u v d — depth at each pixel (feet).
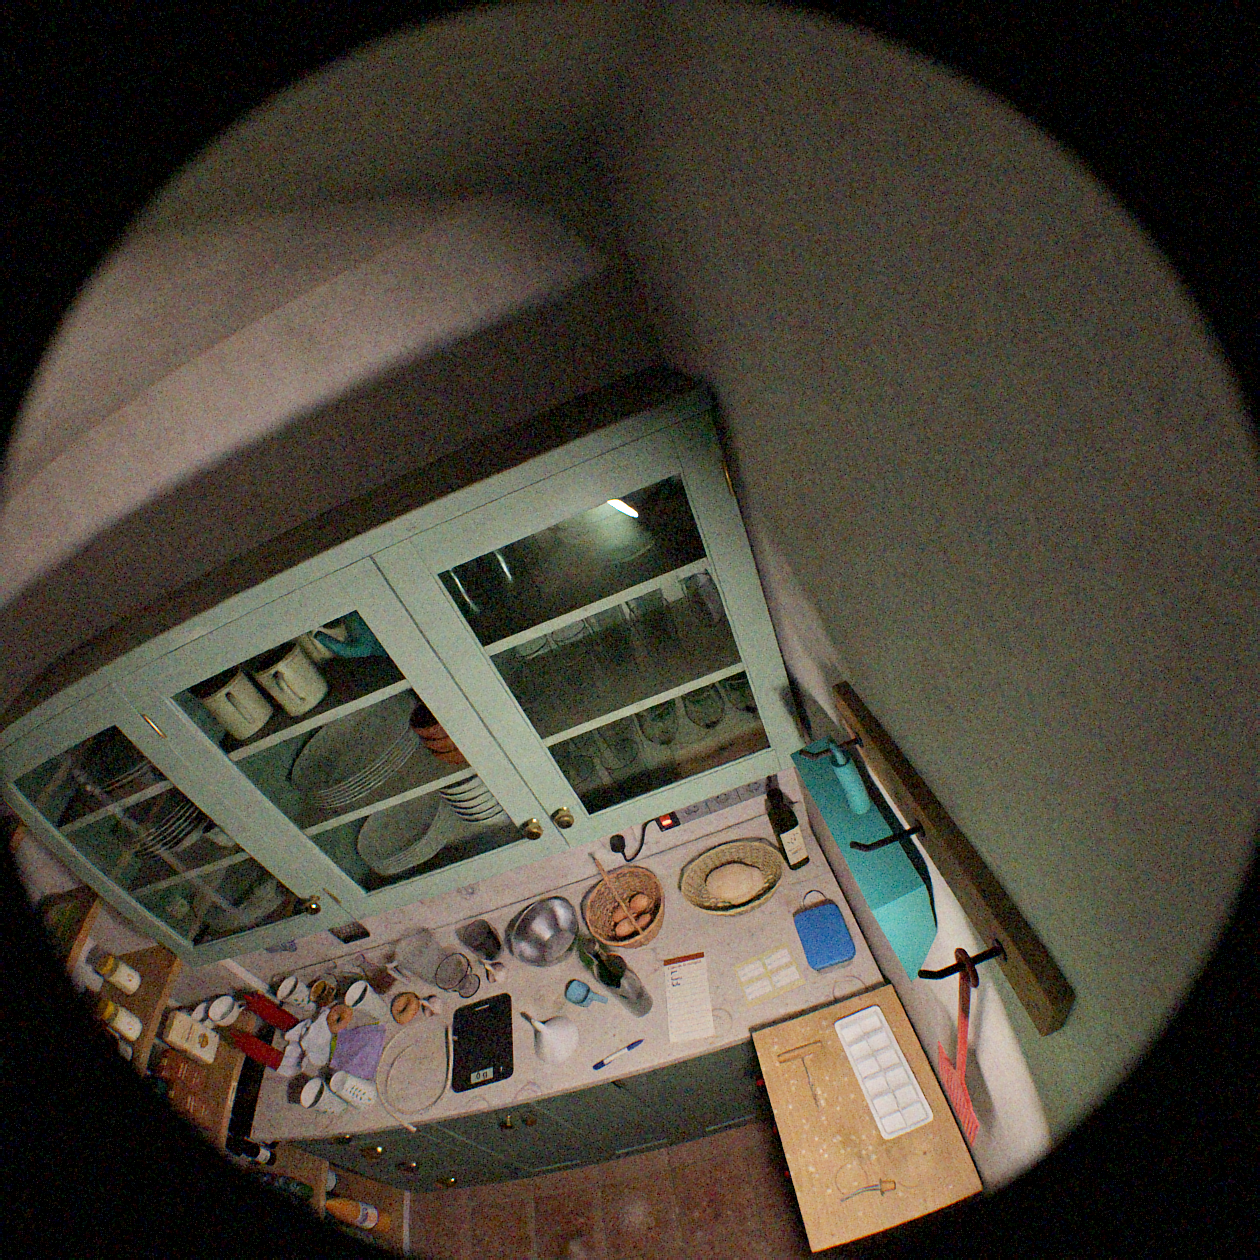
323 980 5.266
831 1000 3.838
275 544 3.002
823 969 4.036
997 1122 1.942
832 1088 3.134
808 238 0.991
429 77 1.098
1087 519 0.621
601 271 2.853
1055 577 0.721
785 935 4.354
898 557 1.205
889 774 1.705
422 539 2.364
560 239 2.751
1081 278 0.482
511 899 5.285
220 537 3.259
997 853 1.237
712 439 2.313
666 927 4.778
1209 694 0.516
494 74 1.231
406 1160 4.932
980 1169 2.515
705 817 5.048
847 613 1.715
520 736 2.955
